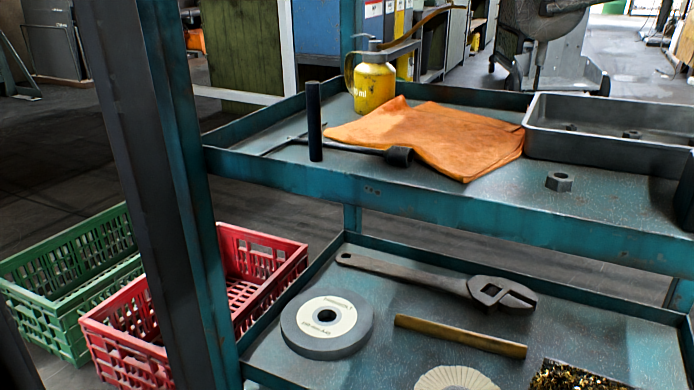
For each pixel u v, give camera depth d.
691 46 3.110
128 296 0.885
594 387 0.544
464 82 3.111
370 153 0.517
